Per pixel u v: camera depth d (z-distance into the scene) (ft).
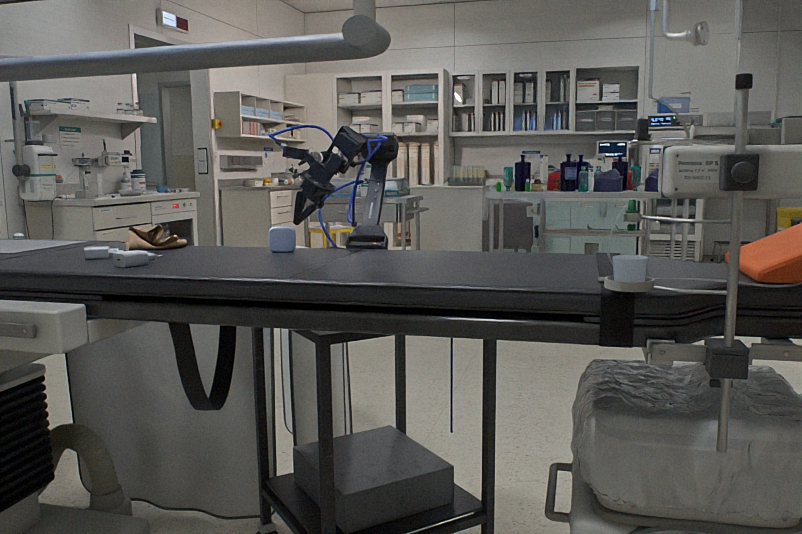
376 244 5.571
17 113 12.086
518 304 3.574
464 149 27.144
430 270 4.145
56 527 5.995
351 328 3.827
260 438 6.110
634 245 24.158
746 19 23.959
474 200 19.643
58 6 14.853
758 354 3.495
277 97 25.787
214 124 21.213
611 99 24.550
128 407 7.041
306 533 5.386
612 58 25.275
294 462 6.109
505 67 26.291
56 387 11.173
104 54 3.888
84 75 3.991
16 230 13.942
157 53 3.778
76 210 13.663
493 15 26.121
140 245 5.252
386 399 10.489
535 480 7.717
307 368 6.784
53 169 12.761
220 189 21.743
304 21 28.033
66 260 4.779
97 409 7.084
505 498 7.305
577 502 4.056
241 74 23.018
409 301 3.725
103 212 13.815
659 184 3.408
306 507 5.686
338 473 5.570
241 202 21.641
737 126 2.995
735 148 3.016
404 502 5.488
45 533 5.893
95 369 7.025
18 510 5.834
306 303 4.071
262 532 6.211
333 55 3.509
